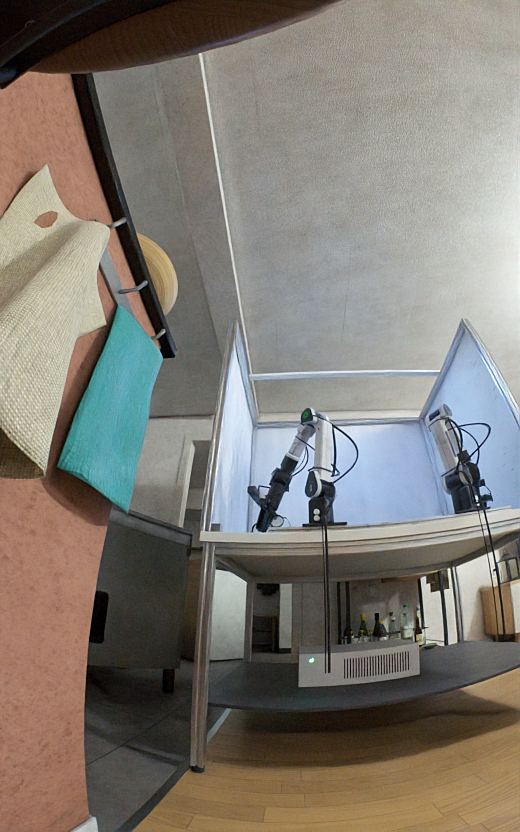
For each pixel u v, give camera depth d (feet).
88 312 1.338
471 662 2.288
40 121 0.632
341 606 6.401
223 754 1.802
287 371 8.352
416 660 2.508
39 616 0.852
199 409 9.884
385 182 4.101
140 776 1.157
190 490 15.391
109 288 1.505
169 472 8.975
